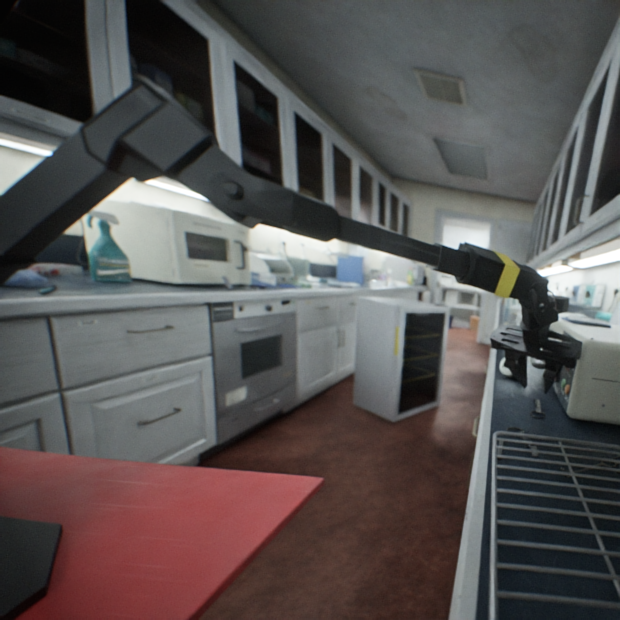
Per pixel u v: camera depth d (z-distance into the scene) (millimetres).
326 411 2360
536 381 843
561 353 477
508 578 275
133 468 422
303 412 2305
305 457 1808
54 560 297
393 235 321
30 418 988
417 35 2026
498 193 5033
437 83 2454
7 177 1311
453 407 2721
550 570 254
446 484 1723
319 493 1554
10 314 907
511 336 548
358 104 3001
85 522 341
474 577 272
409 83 2529
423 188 5112
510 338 520
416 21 1920
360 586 1152
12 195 211
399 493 1613
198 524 352
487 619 242
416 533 1391
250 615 1035
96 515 350
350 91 2805
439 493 1648
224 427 1673
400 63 2315
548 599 232
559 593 270
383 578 1188
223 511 372
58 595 273
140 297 1212
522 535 321
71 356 1061
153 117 212
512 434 465
